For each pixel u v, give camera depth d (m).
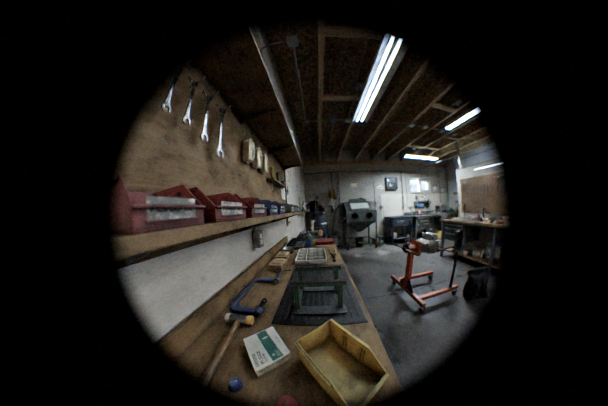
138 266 0.158
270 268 0.726
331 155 4.066
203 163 0.334
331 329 0.270
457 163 3.121
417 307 1.097
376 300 1.402
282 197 1.301
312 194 4.190
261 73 0.307
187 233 0.132
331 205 3.846
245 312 0.364
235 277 0.529
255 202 0.440
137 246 0.069
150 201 0.090
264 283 0.583
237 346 0.237
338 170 4.079
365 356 0.182
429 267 1.878
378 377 0.146
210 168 0.367
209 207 0.202
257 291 0.512
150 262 0.189
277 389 0.142
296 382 0.160
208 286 0.364
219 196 0.309
